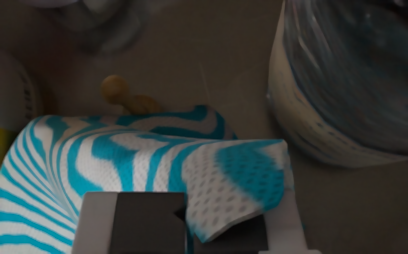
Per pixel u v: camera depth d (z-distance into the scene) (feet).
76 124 0.837
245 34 1.324
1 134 1.080
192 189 0.330
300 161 1.298
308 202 1.291
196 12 1.333
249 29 1.324
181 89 1.322
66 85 1.337
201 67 1.324
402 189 1.282
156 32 1.334
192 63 1.325
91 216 0.315
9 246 1.220
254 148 0.364
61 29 1.346
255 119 1.309
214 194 0.316
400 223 1.277
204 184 0.327
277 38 0.955
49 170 0.802
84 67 1.337
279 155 0.343
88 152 0.651
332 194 1.289
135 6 1.341
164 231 0.306
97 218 0.314
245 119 1.311
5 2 1.359
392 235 1.276
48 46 1.345
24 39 1.350
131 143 0.571
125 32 1.338
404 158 0.876
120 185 0.519
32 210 1.151
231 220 0.295
